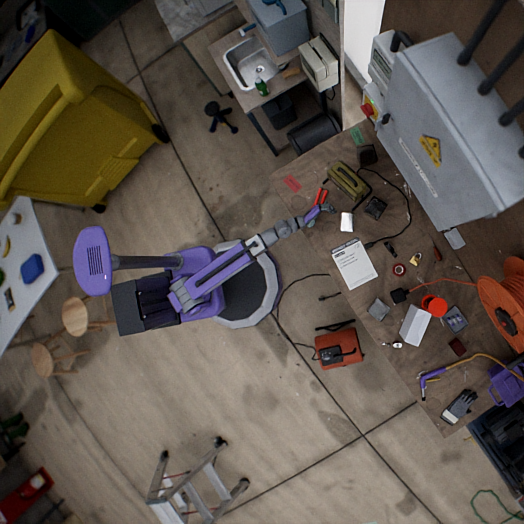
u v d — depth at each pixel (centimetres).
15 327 134.9
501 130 65.1
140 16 178.7
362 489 270.4
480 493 291.9
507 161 66.1
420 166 92.1
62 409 209.8
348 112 232.0
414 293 168.0
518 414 205.2
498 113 64.5
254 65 153.6
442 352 174.2
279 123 206.1
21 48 97.9
